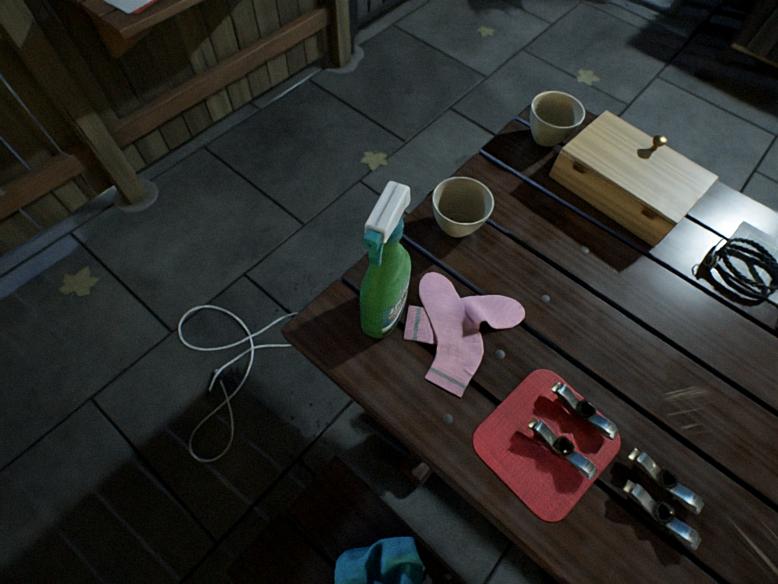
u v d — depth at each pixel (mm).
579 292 748
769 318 741
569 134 858
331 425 1375
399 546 809
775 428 655
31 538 1203
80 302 1530
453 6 2437
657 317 732
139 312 1523
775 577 566
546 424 642
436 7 2426
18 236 1539
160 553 1200
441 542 1240
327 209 1759
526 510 590
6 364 1420
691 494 585
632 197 765
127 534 1217
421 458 632
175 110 1660
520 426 639
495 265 766
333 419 1389
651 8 2494
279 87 2075
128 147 1649
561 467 616
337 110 2022
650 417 659
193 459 1313
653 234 781
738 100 2171
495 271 760
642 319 729
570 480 608
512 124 930
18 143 1368
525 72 2201
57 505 1242
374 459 1334
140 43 1461
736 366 698
